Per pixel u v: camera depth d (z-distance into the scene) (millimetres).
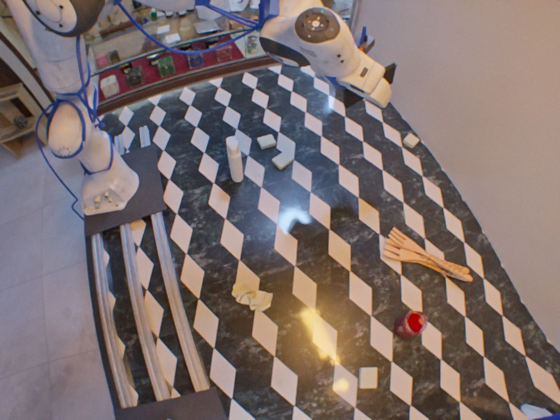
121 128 1099
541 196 633
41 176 2050
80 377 1355
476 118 778
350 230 890
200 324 751
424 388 660
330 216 912
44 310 1529
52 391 1301
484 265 831
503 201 771
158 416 595
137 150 991
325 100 1174
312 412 644
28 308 1525
